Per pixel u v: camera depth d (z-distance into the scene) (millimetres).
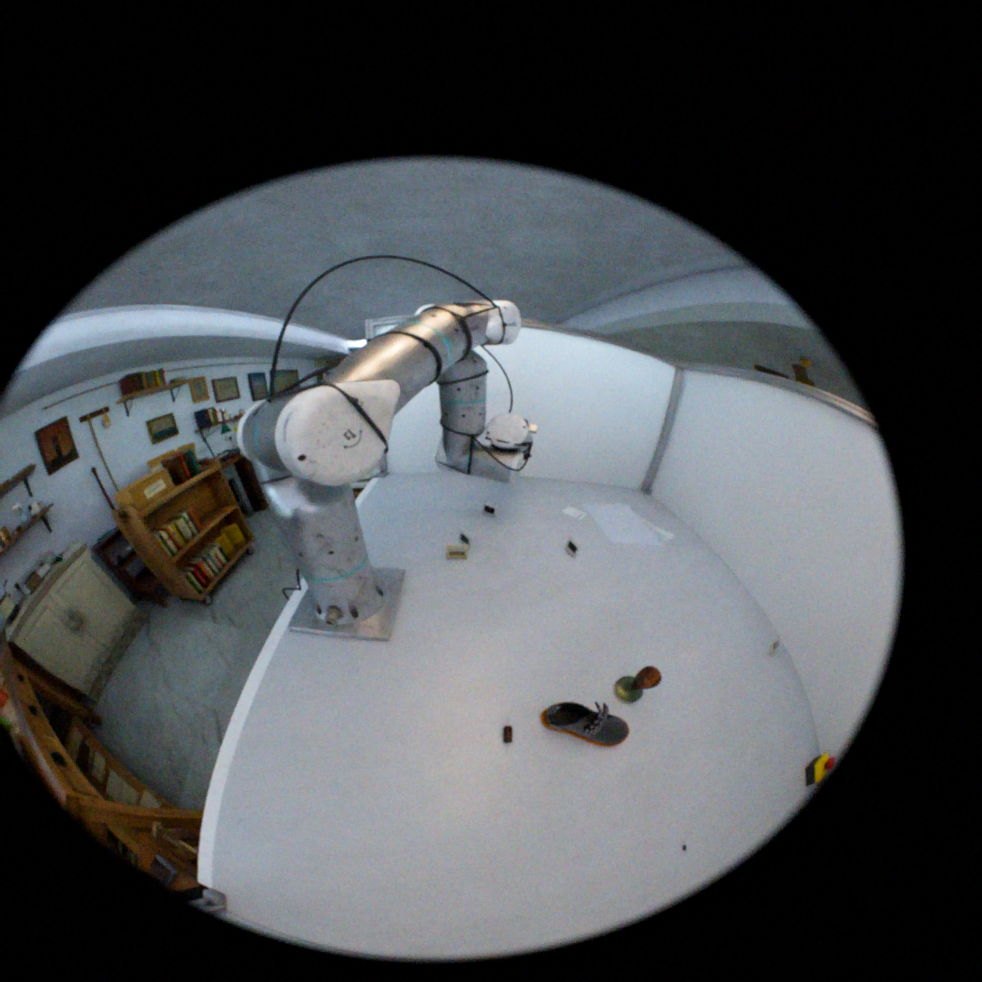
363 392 207
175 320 658
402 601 536
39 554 499
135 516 894
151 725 724
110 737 518
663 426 813
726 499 576
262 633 1365
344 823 193
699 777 164
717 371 399
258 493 2546
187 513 1291
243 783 215
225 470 2073
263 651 428
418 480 1071
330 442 212
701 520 717
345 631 455
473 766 274
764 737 150
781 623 327
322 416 191
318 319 1845
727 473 548
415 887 104
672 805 143
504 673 399
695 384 550
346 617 463
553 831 171
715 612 447
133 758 497
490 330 281
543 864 123
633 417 826
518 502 898
